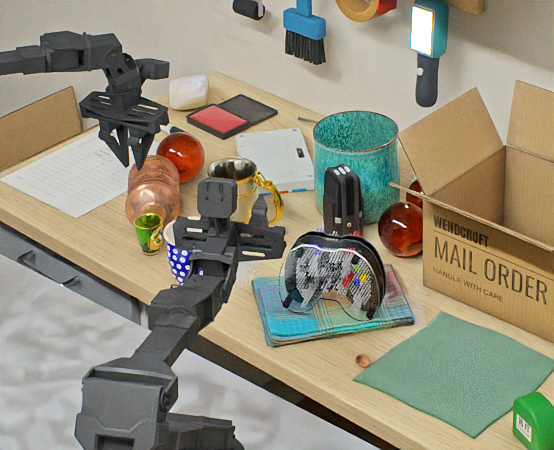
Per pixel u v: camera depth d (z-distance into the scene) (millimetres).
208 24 3163
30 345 2410
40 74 3704
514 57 2604
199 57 3229
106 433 1703
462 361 2315
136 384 1705
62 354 2385
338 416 2838
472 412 2212
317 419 2222
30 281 2563
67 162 2896
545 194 2527
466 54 2680
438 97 2771
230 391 2287
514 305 2369
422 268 2538
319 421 2218
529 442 2126
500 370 2292
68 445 2199
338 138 2726
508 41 2599
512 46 2597
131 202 2629
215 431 1956
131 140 2437
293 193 2763
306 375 2308
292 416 2230
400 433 2187
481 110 2524
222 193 1992
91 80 3556
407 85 2816
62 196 2790
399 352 2339
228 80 3159
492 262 2364
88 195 2788
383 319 2391
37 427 2237
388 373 2299
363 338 2381
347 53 2897
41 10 3590
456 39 2683
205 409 2253
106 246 2641
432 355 2331
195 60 3243
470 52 2671
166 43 3292
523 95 2494
